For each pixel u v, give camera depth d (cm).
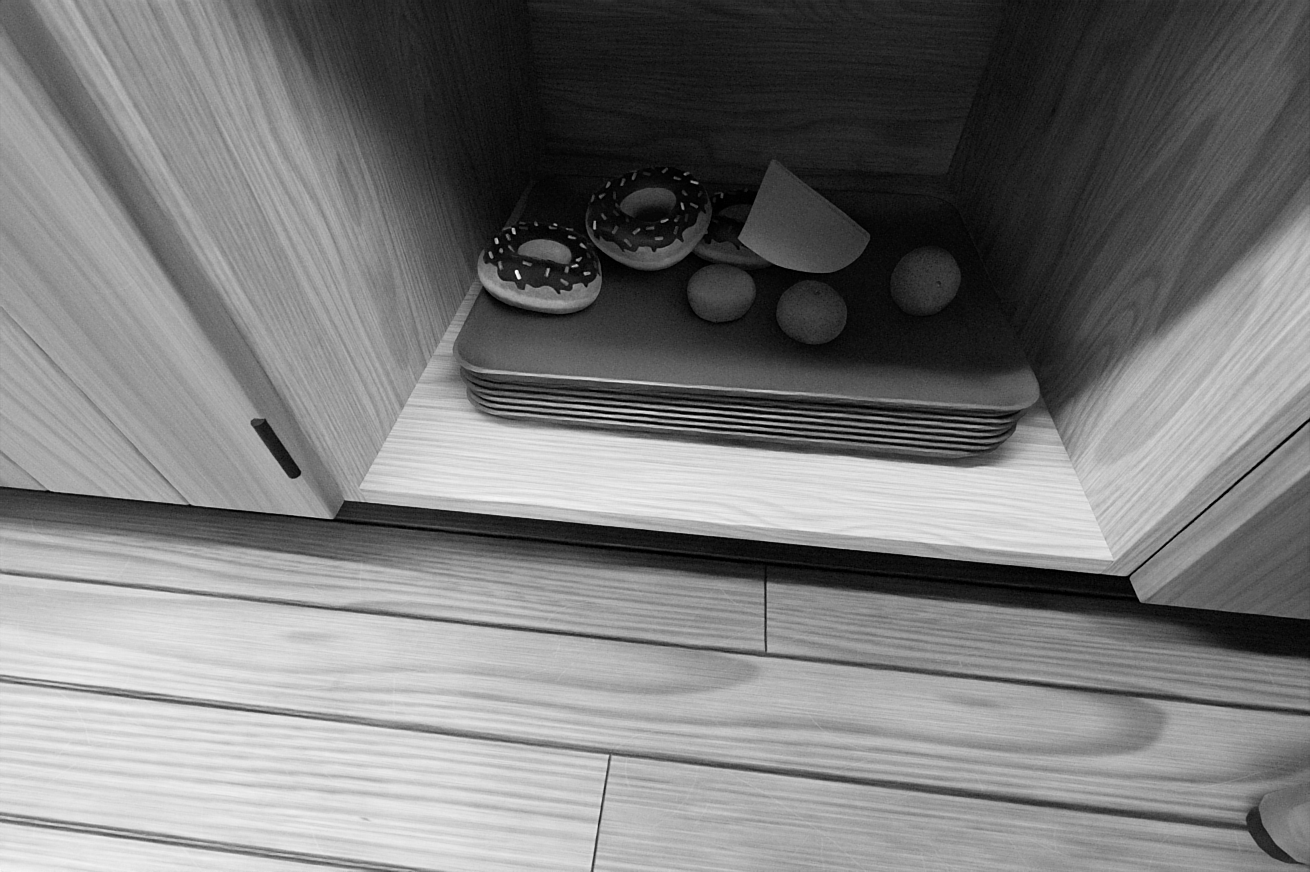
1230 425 32.9
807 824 40.6
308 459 40.1
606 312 49.6
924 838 40.2
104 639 48.3
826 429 43.8
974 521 42.9
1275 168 31.6
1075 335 47.6
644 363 45.5
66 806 40.6
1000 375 44.7
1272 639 49.8
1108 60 46.6
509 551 54.2
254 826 40.1
